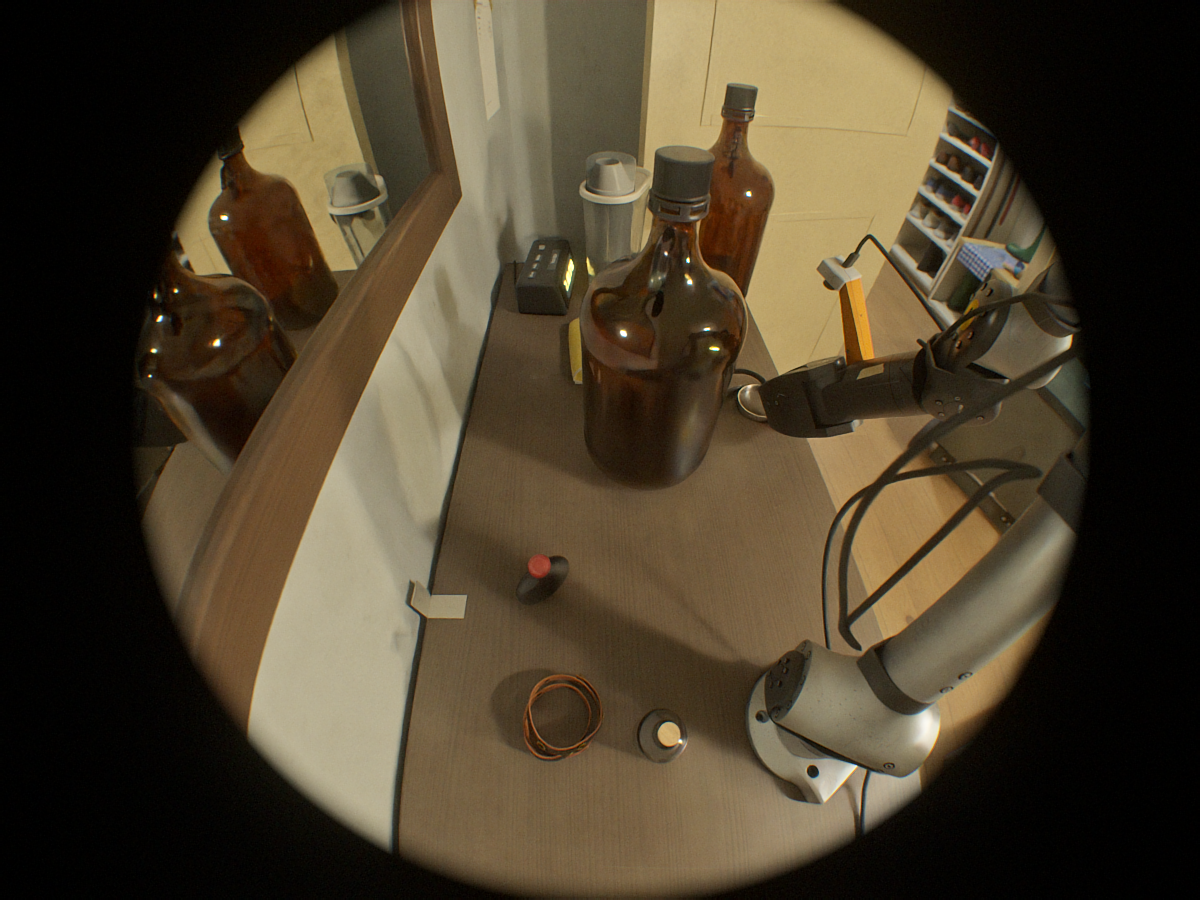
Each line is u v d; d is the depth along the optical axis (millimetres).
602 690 375
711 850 291
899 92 806
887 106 830
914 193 1044
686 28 636
